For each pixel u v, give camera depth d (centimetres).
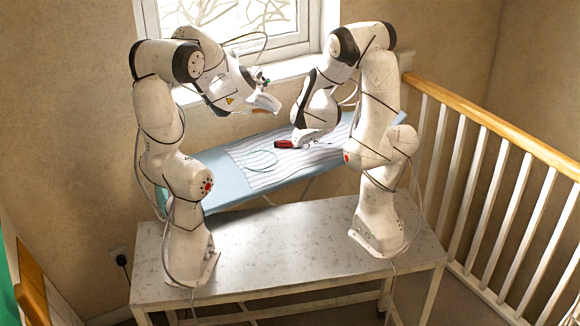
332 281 136.8
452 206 338.2
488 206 202.4
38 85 141.3
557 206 260.6
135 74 110.1
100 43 146.5
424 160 285.3
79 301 196.3
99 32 144.4
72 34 139.5
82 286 193.2
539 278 184.6
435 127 273.9
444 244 364.8
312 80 143.6
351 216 158.8
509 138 177.8
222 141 195.7
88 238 182.9
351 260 141.2
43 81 141.7
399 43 221.7
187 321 192.7
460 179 324.0
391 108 123.4
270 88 194.9
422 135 230.9
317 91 159.8
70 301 193.4
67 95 149.1
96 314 205.8
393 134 130.8
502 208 305.2
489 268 212.9
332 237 150.2
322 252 144.5
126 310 213.0
